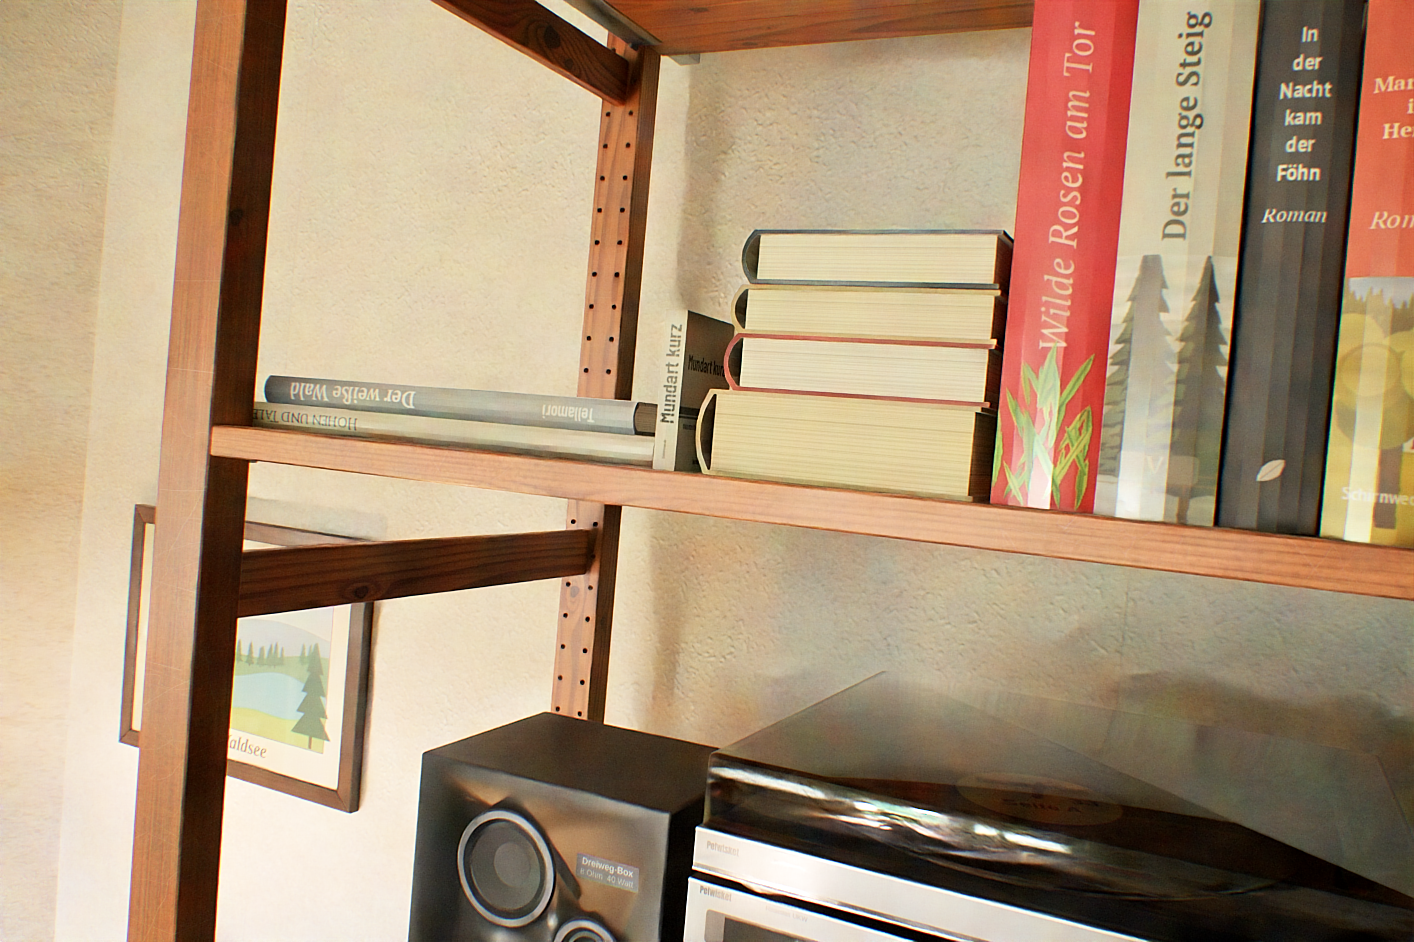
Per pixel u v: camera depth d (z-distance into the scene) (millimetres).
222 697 715
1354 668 936
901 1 936
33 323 1637
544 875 820
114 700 1629
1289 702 957
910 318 521
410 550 886
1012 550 473
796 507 517
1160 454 456
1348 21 438
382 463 627
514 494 1319
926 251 514
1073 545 462
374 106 1428
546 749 902
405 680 1387
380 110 1423
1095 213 479
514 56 1332
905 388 520
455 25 1373
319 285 1464
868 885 584
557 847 815
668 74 1239
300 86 1486
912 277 517
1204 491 452
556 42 998
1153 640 1007
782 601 1167
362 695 1404
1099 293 479
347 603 830
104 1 1645
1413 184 420
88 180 1650
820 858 596
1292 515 442
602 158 1118
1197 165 452
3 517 1636
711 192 1212
